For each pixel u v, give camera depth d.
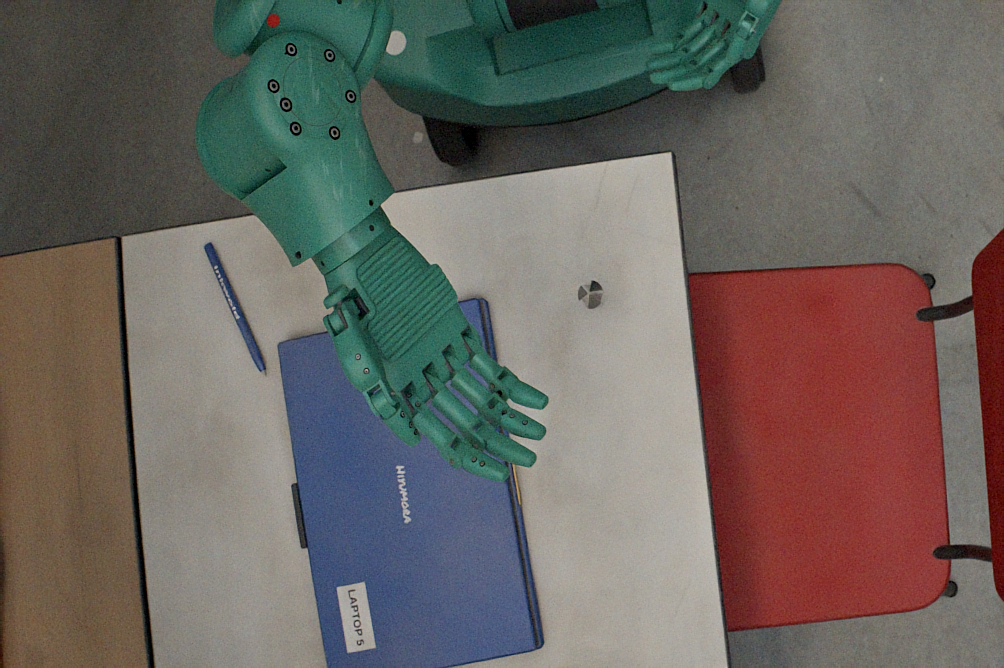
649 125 2.069
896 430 1.576
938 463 1.573
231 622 1.276
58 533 1.283
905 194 2.060
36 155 2.063
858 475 1.571
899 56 2.081
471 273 1.311
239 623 1.276
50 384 1.298
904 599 1.557
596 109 1.820
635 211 1.317
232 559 1.282
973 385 2.032
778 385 1.581
